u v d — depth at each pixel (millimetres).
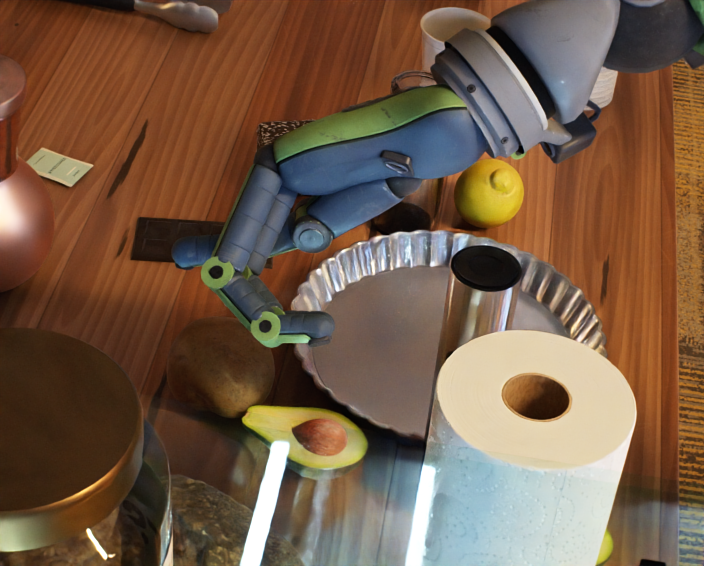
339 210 772
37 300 1391
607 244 1518
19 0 1796
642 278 1481
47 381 501
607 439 911
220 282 747
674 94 3488
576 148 817
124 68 1697
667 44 724
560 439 908
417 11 1840
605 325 1424
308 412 1262
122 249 1455
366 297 1426
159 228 1472
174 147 1588
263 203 755
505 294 1071
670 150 1654
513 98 717
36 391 497
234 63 1720
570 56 711
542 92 726
